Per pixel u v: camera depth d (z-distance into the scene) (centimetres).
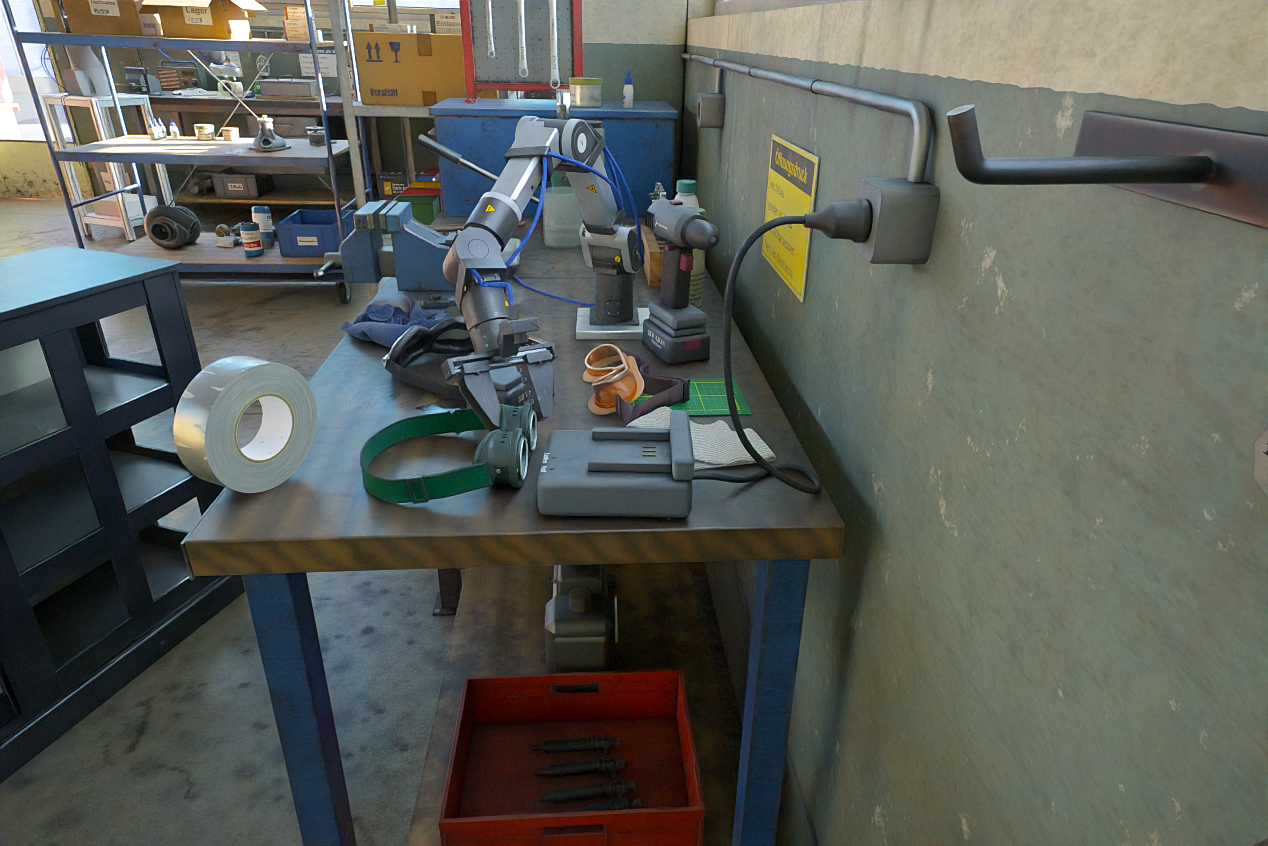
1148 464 48.6
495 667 166.0
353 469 98.0
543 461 89.7
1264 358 40.6
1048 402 58.7
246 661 192.6
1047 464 58.9
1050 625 59.0
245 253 429.9
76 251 187.2
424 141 209.0
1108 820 53.2
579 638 148.6
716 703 158.1
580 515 88.1
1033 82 60.4
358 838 151.4
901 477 85.7
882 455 91.0
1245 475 41.8
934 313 77.2
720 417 113.1
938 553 77.1
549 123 113.5
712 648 198.6
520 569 196.2
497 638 173.8
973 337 69.6
